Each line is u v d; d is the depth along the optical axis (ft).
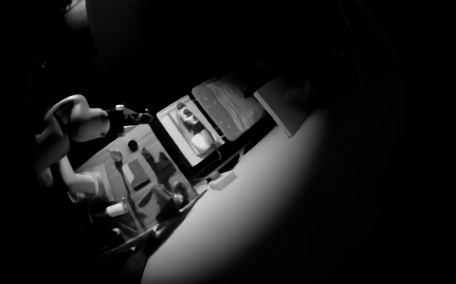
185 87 6.416
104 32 4.167
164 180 2.328
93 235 1.475
